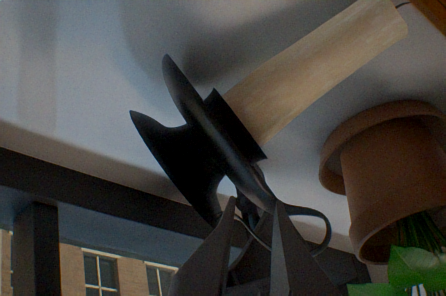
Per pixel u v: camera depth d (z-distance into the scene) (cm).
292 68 36.7
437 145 50.4
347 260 77.2
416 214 49.0
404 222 49.2
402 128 50.3
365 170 49.6
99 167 50.5
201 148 36.5
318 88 37.2
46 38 37.1
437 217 53.8
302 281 23.9
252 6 38.2
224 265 24.6
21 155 46.9
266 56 42.6
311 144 53.7
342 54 36.6
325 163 55.7
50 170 48.3
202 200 35.2
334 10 39.8
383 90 48.7
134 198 54.0
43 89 41.0
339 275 74.9
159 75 42.2
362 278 77.3
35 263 43.4
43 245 44.8
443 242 47.3
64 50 38.3
